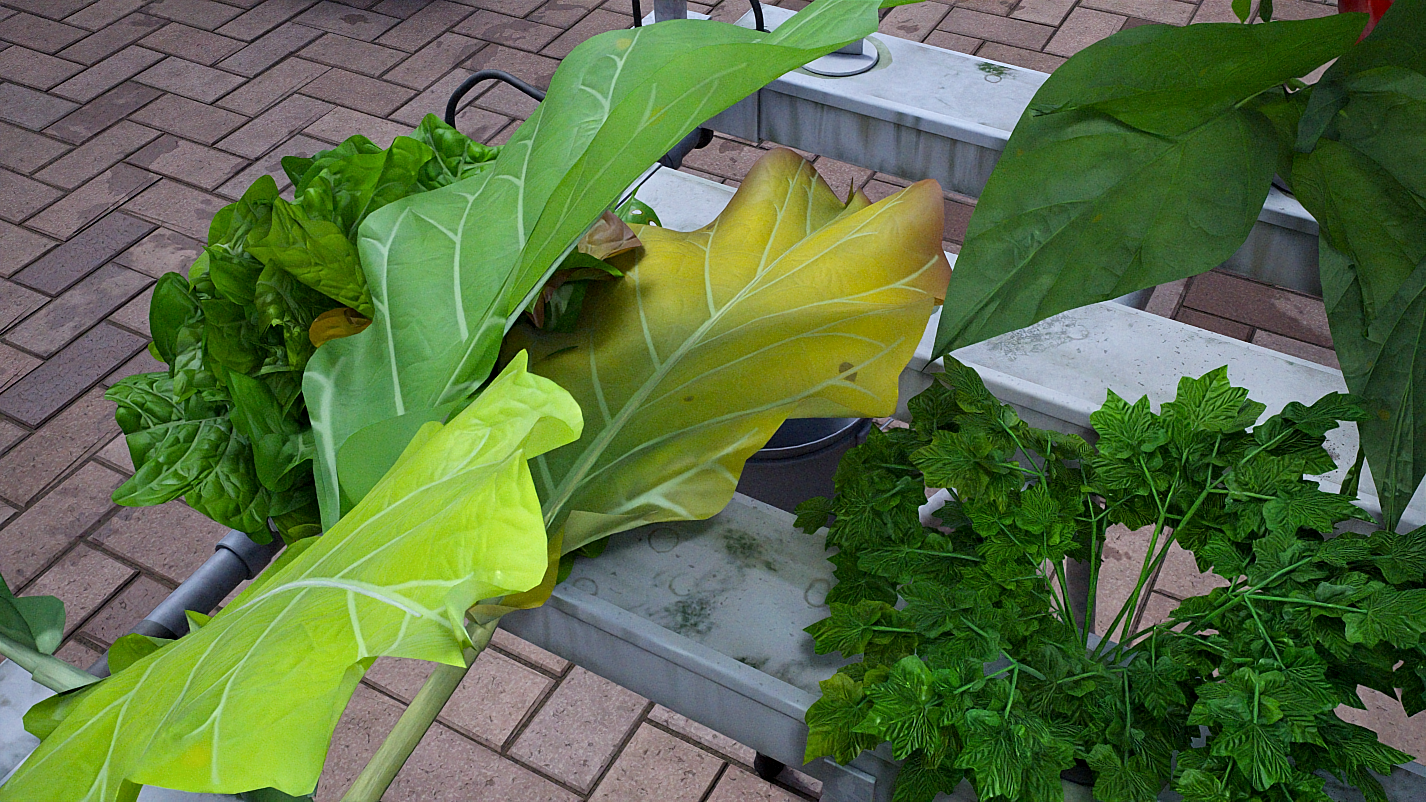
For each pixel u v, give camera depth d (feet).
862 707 1.504
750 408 1.646
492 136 7.780
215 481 1.904
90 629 5.133
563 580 2.001
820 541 2.106
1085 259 1.696
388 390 1.500
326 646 0.669
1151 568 1.739
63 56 8.670
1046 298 1.703
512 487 0.691
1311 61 1.467
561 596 2.036
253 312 1.902
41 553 5.435
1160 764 1.490
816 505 1.950
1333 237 1.707
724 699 1.994
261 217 1.980
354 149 2.127
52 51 8.719
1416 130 1.496
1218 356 2.420
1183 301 6.454
